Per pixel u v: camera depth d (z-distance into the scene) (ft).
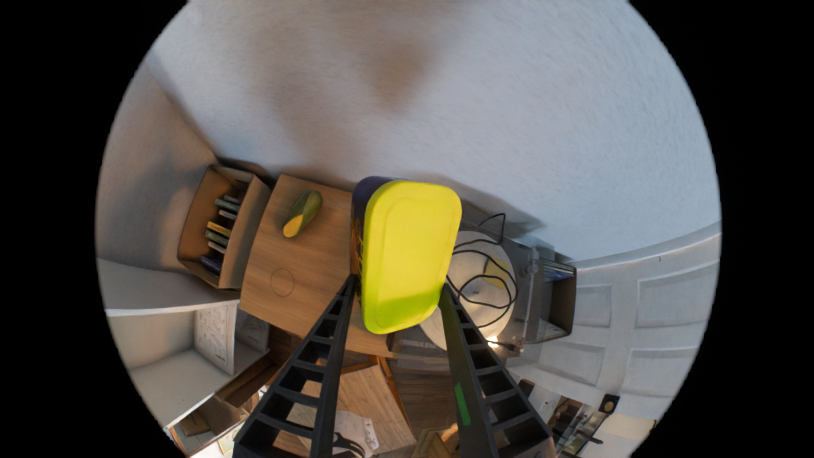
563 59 0.305
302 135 1.090
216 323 1.328
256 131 1.041
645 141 0.298
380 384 1.270
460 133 0.870
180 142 0.764
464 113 0.740
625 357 0.920
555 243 1.889
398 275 0.299
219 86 0.526
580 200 0.996
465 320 0.300
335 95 0.750
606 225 1.108
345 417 1.026
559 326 2.129
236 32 0.243
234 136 1.087
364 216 0.281
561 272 2.084
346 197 1.571
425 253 0.311
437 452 2.131
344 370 1.300
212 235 1.487
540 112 0.576
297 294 1.271
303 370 0.171
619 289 1.534
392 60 0.545
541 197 1.162
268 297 1.191
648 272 1.026
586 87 0.343
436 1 0.279
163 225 0.762
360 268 0.320
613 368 1.036
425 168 1.250
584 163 0.697
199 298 0.961
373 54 0.522
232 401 0.847
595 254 1.816
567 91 0.415
